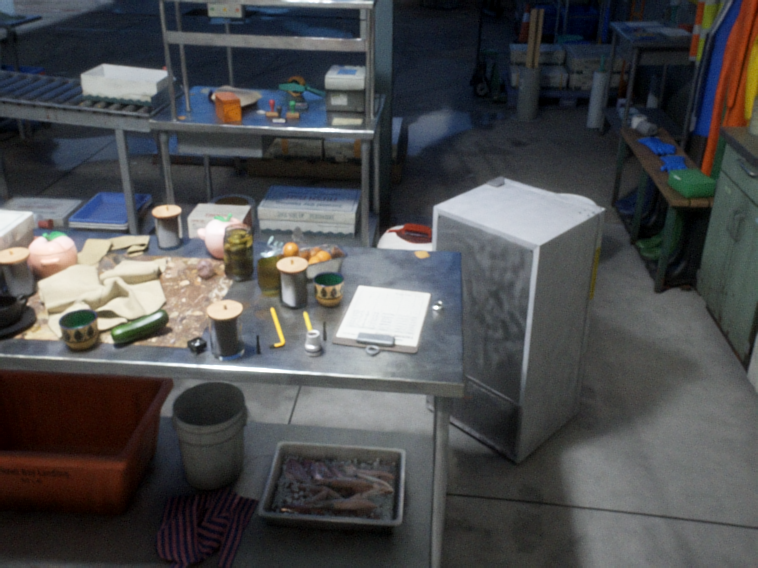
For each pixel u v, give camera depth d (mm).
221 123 3702
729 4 4418
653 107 6731
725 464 2935
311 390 3309
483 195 2932
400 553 2197
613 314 3932
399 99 7931
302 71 9080
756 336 3277
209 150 3839
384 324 1994
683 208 3945
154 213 2369
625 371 3470
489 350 2822
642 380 3410
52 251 2160
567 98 7506
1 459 2199
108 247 2381
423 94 8127
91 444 2596
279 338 1938
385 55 4466
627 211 5004
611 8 9007
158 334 1950
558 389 2958
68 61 9232
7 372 2562
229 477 2431
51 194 5369
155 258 2347
